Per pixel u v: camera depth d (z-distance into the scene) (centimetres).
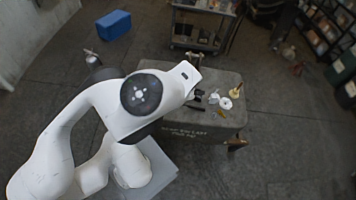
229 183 151.4
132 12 312.9
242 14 366.7
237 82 120.4
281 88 235.0
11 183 20.4
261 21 362.4
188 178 151.7
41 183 21.4
